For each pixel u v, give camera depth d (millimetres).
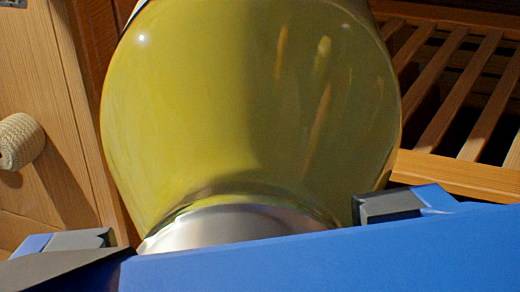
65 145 1164
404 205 120
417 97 1247
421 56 1916
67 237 126
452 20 1485
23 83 1141
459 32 1445
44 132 1174
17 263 77
